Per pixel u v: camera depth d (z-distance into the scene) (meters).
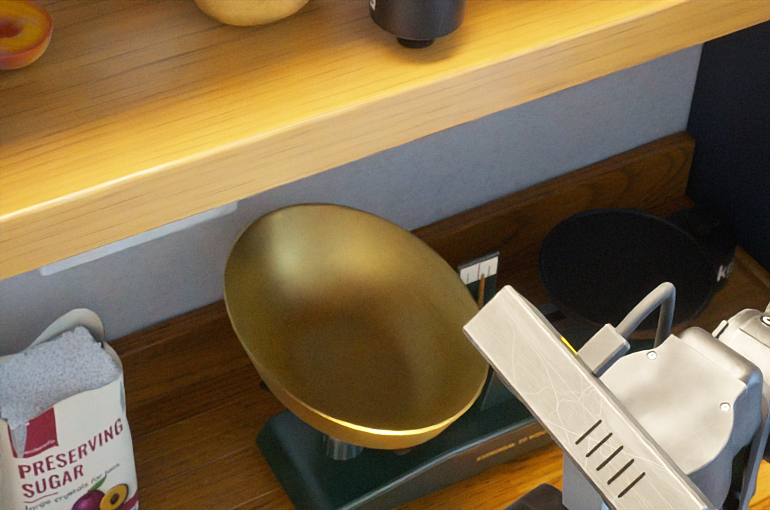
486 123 1.265
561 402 0.610
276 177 0.818
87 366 1.037
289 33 0.864
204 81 0.826
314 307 1.135
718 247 1.302
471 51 0.862
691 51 1.356
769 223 1.347
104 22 0.860
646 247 1.218
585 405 0.606
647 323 1.156
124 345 1.167
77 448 1.029
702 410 0.637
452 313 1.092
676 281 1.192
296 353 1.104
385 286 1.133
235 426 1.193
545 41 0.874
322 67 0.842
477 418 1.155
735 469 0.697
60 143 0.780
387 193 1.248
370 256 1.139
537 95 0.892
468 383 1.042
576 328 1.239
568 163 1.351
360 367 1.099
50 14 0.862
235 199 0.811
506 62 0.863
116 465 1.068
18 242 0.749
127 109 0.804
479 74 0.857
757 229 1.363
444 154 1.259
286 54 0.849
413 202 1.271
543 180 1.345
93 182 0.760
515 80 0.875
